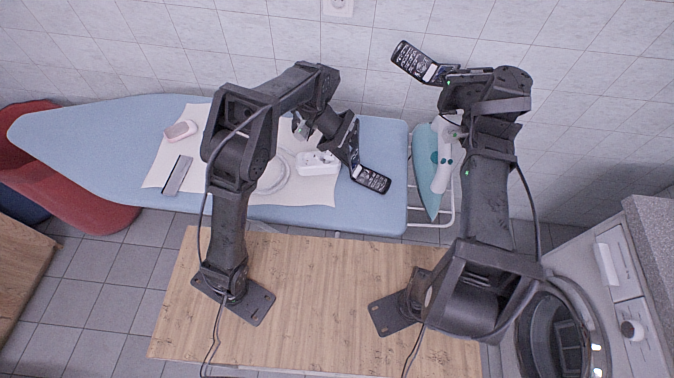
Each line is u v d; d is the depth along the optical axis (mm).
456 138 653
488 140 521
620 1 837
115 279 1617
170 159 922
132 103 1012
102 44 1132
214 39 1064
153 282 1618
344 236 1775
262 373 1454
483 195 441
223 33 1041
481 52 1000
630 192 1532
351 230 858
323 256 815
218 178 529
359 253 823
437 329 425
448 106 666
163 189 867
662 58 955
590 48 952
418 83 1125
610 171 1417
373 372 700
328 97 767
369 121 1020
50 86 1344
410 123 1297
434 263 819
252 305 735
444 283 379
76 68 1242
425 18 928
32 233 1481
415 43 998
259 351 709
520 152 1374
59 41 1141
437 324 403
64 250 1674
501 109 511
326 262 808
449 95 648
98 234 1673
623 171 1408
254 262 801
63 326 1509
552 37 936
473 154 496
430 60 776
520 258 362
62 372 1424
